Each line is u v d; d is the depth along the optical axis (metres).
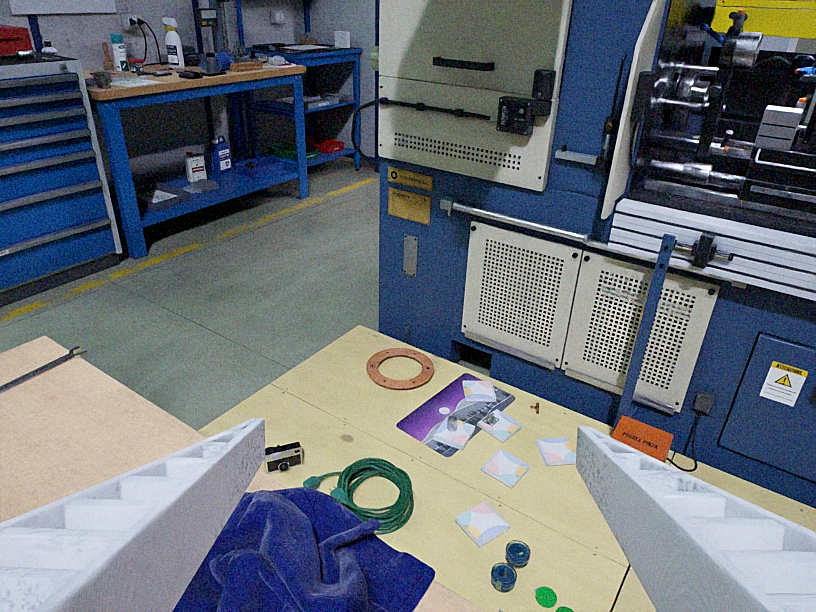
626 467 0.148
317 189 4.419
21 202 2.623
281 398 2.005
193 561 0.133
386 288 2.393
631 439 1.670
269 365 2.395
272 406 1.967
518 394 2.064
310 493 0.639
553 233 1.827
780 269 1.472
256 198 4.199
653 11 1.405
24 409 0.791
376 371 2.127
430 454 1.788
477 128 1.862
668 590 0.118
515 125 1.743
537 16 1.628
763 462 1.762
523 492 1.665
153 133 3.846
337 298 2.916
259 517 0.564
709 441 1.836
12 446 0.729
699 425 1.835
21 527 0.108
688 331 1.725
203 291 2.940
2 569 0.093
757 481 1.796
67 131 2.729
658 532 0.124
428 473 1.719
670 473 0.145
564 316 1.946
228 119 4.306
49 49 3.103
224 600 0.506
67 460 0.710
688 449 1.888
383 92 2.015
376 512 1.587
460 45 1.790
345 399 2.011
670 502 0.130
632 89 1.452
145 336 2.560
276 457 1.680
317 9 4.575
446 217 2.088
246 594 0.512
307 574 0.530
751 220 1.534
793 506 1.649
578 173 1.764
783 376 1.624
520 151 1.808
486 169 1.899
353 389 2.061
